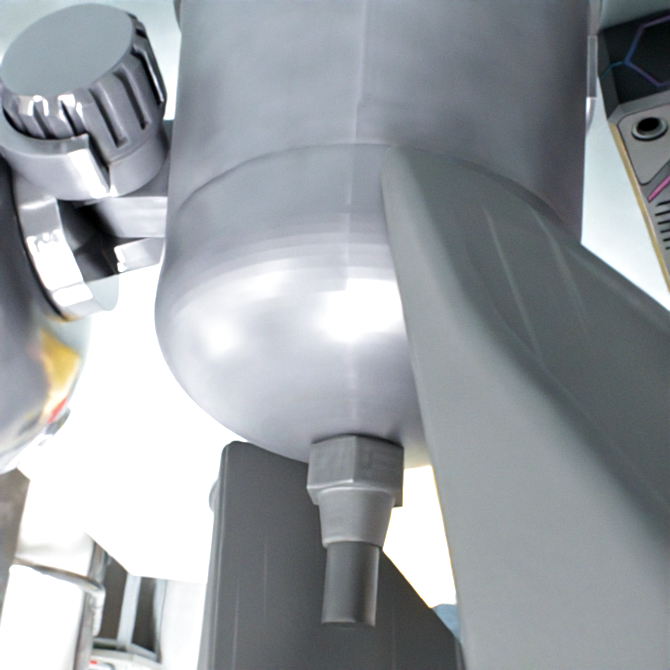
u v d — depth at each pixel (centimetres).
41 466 45.8
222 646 8.7
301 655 9.0
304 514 10.3
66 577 113.3
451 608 199.1
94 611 145.2
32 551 114.6
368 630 9.6
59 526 119.0
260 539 9.8
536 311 5.8
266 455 10.8
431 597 27.8
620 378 5.6
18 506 113.2
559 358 5.4
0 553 109.1
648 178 15.0
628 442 5.1
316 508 10.5
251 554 9.6
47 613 112.8
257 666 8.7
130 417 36.6
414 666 9.5
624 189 19.1
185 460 41.8
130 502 51.5
